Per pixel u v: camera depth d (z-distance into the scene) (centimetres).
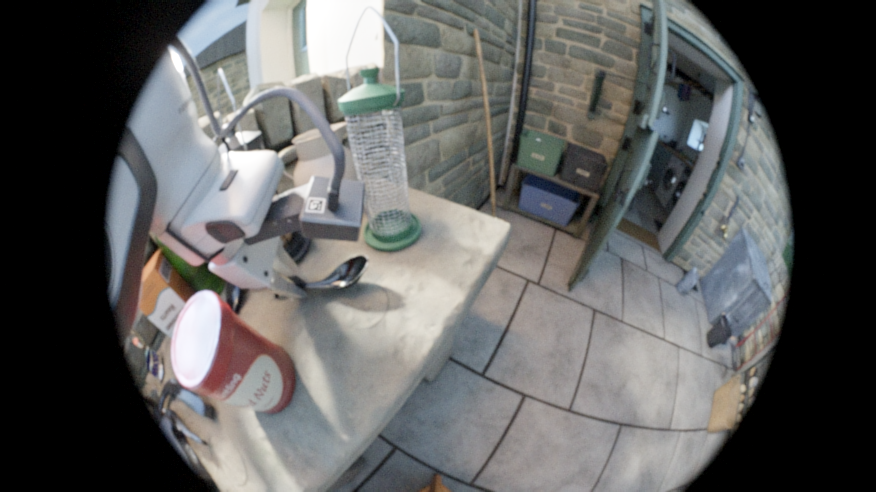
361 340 21.5
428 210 39.7
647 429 42.6
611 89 93.5
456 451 56.5
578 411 64.3
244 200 8.2
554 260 134.0
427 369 23.1
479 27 67.4
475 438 61.0
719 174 57.0
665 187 205.0
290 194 12.2
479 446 58.0
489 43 81.6
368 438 14.4
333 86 37.3
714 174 62.6
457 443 59.4
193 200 6.0
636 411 54.0
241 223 8.1
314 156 28.2
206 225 6.7
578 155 113.3
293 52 81.5
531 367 84.2
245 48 106.5
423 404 72.4
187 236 6.0
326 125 8.6
